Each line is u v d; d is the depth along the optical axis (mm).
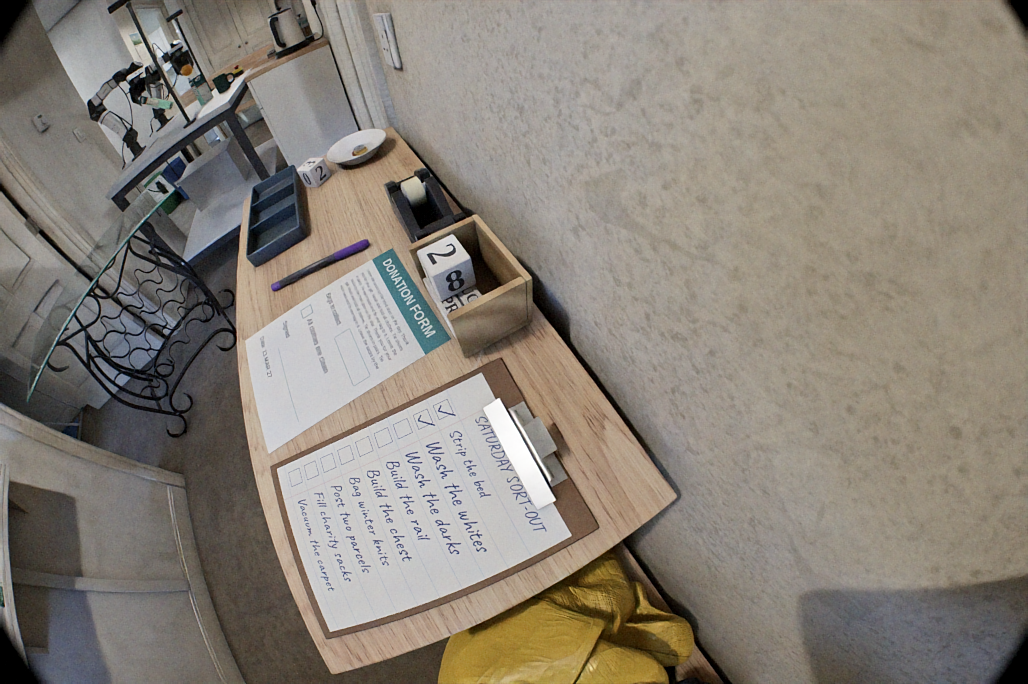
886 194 51
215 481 928
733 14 59
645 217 155
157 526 656
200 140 1917
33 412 682
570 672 246
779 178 82
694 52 80
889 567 70
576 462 240
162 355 1237
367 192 422
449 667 280
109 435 977
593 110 143
